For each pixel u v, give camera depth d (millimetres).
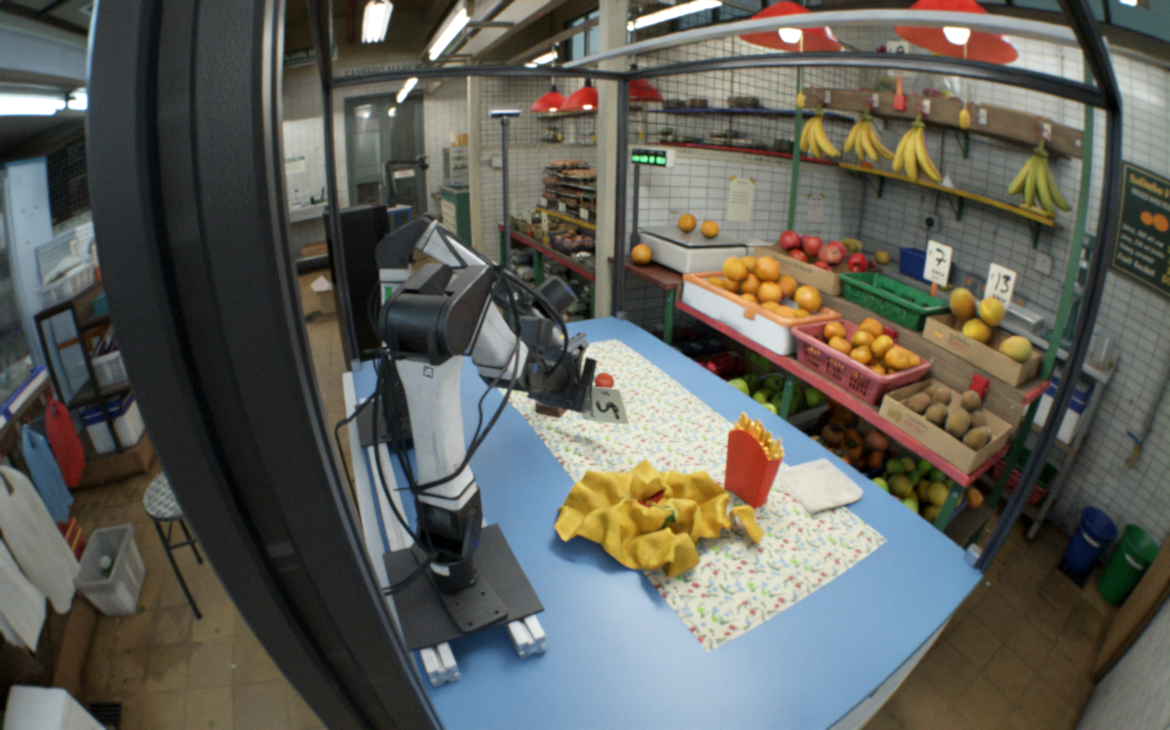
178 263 57
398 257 900
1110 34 709
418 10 4783
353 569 88
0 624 478
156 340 54
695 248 1715
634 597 738
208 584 1464
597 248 2094
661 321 2314
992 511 1152
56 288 1425
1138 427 1220
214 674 1142
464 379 1372
